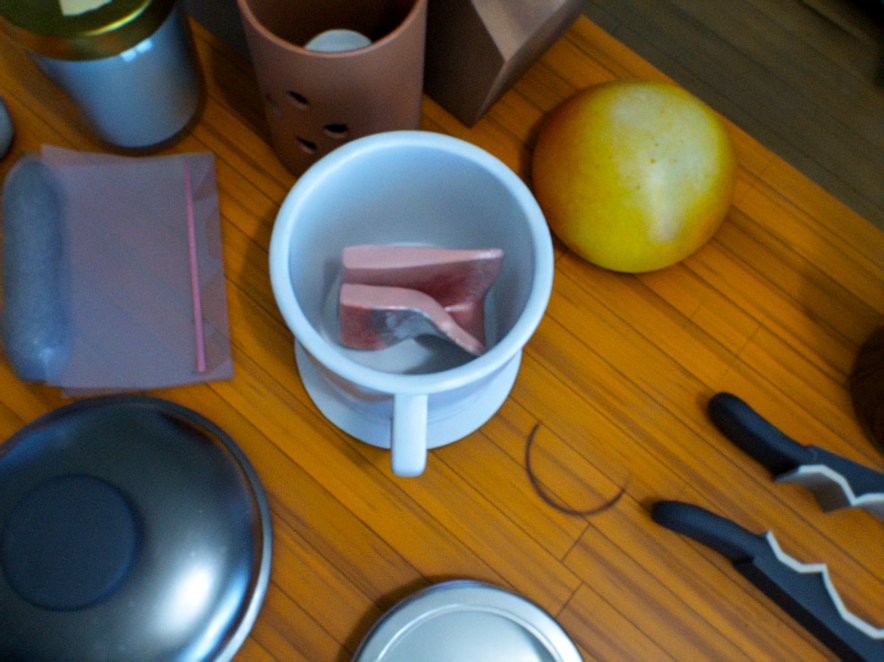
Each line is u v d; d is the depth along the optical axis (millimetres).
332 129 417
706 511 375
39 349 377
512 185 336
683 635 383
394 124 396
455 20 389
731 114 1376
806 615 372
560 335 423
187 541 358
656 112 397
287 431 401
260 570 372
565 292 430
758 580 381
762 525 400
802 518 402
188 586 353
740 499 403
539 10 391
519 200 335
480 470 401
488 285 379
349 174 347
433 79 441
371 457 400
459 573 386
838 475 382
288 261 324
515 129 457
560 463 404
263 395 406
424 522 392
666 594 388
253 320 417
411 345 395
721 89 1390
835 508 392
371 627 363
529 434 407
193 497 364
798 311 434
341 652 373
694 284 436
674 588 389
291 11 406
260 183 439
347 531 389
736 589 391
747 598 390
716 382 420
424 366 392
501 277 385
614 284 433
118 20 347
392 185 367
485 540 391
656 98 403
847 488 380
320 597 379
